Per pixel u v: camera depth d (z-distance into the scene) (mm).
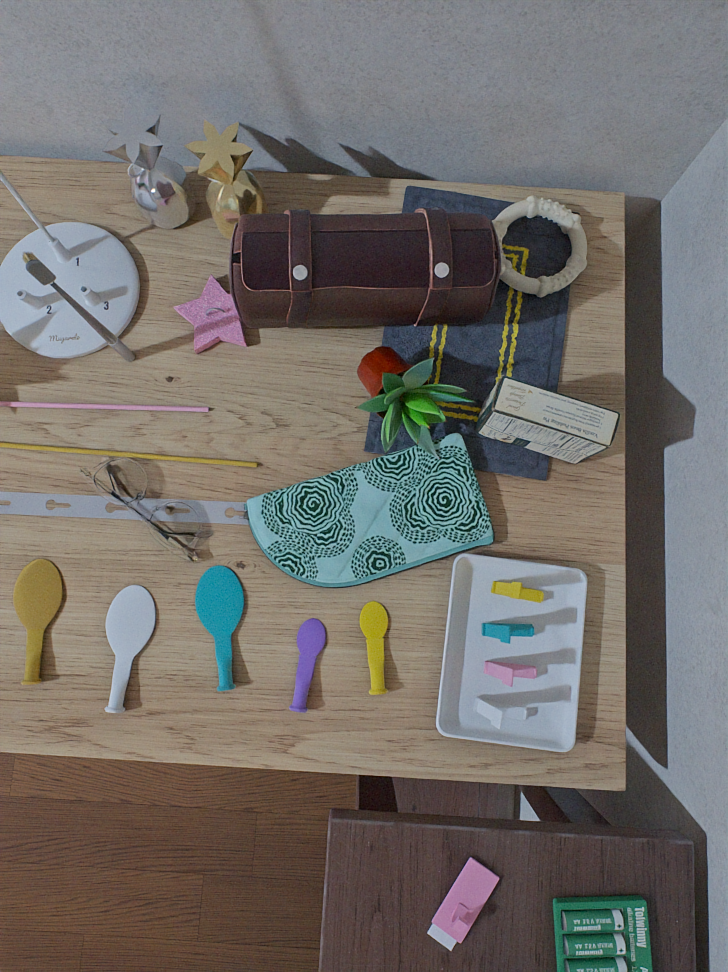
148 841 1268
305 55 540
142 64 560
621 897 518
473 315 573
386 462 599
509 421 543
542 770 574
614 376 633
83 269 634
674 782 602
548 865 525
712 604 555
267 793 1283
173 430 621
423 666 588
